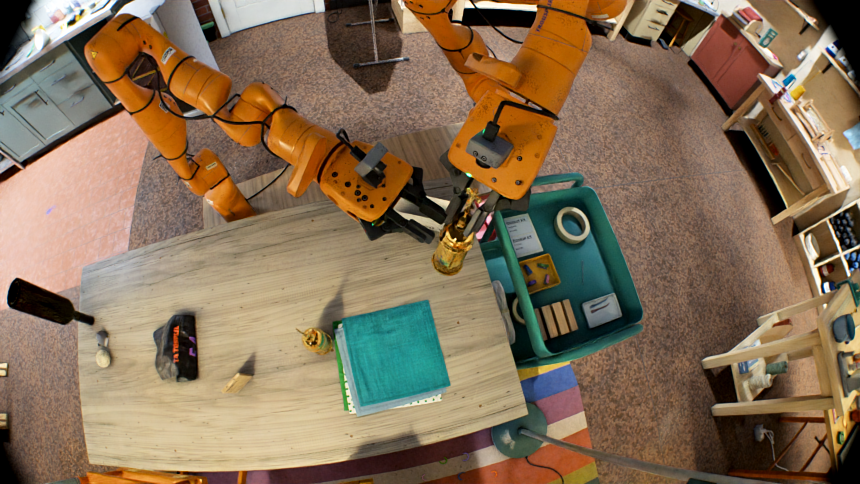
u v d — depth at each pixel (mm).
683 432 1315
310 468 1207
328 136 445
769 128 2049
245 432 616
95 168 1665
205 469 568
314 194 1037
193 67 387
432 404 675
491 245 1149
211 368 658
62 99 1402
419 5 465
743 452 1243
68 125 1623
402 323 729
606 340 674
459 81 2040
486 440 1303
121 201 1583
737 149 2195
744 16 1673
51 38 1033
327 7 2310
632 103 2161
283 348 693
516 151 350
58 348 1200
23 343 1148
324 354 692
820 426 1258
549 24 282
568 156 1876
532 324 758
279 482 1166
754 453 1233
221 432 608
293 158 450
